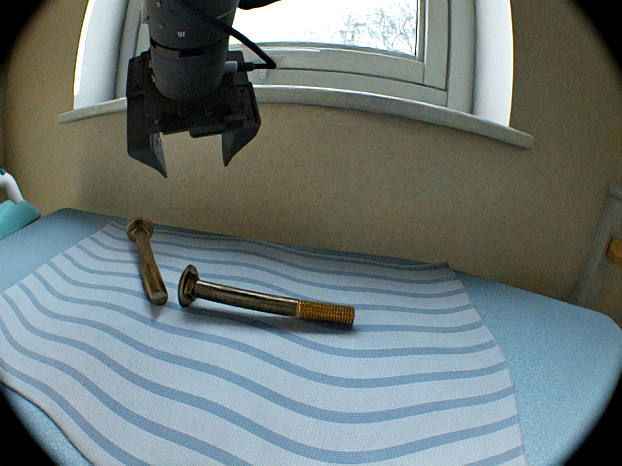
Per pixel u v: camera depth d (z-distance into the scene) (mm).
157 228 377
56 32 311
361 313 243
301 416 138
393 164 375
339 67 464
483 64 374
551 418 100
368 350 198
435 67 434
